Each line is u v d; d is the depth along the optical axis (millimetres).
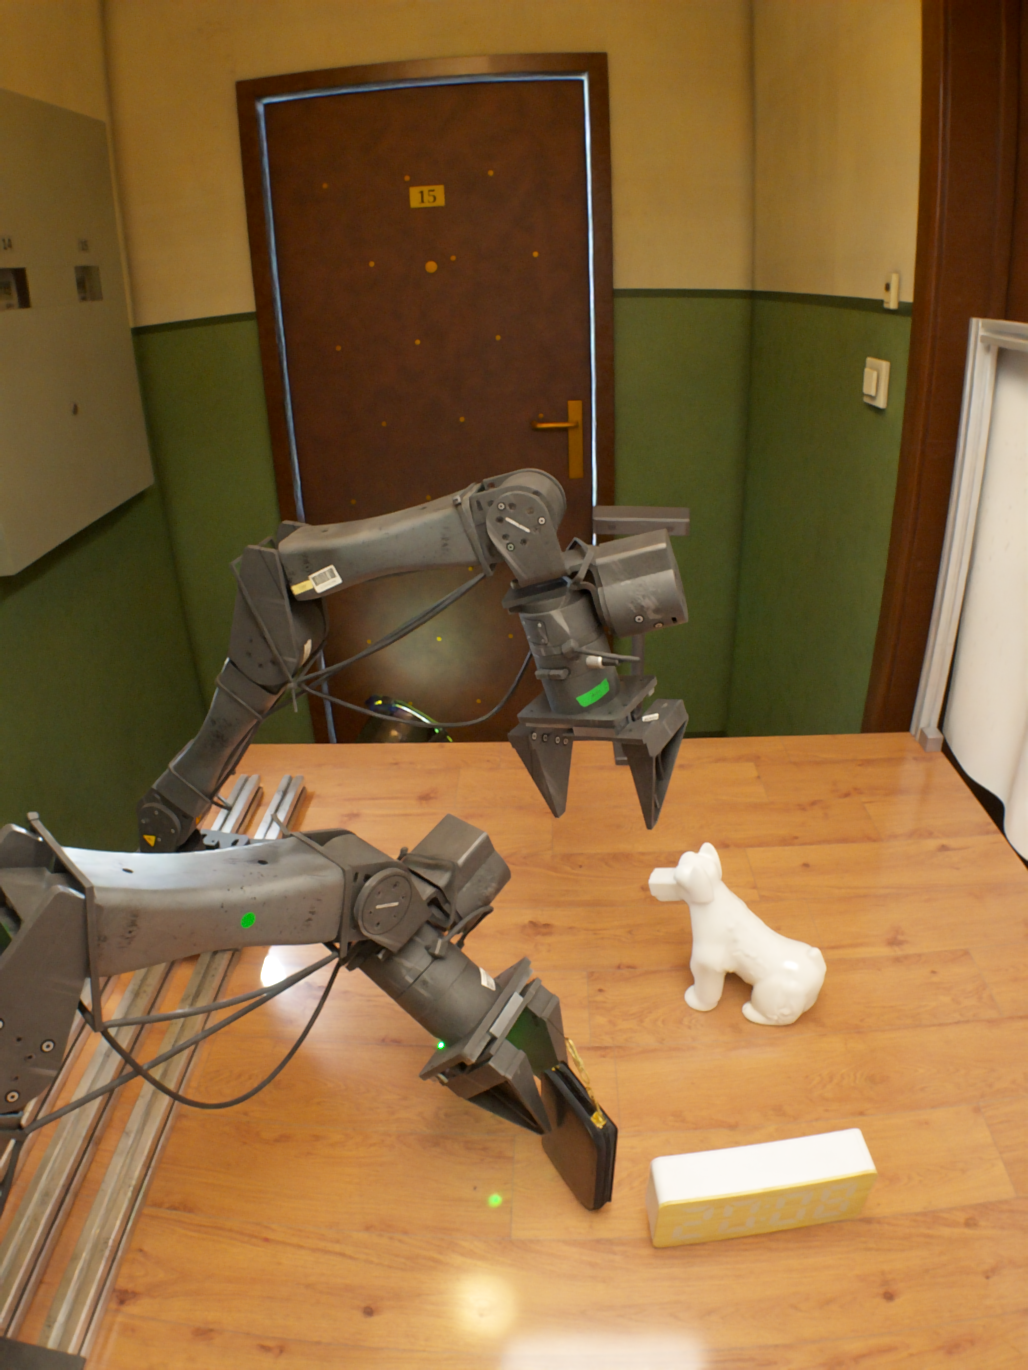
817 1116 646
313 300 2104
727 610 2461
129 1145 612
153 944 400
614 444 2232
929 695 1143
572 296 2097
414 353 2171
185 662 2479
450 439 2279
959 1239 523
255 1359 480
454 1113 679
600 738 661
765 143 1774
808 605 1810
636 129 1864
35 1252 520
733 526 2343
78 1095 653
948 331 1106
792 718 1956
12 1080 344
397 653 2578
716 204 1944
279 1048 747
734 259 2008
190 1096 693
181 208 1952
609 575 625
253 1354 484
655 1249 553
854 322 1407
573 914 905
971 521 1023
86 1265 515
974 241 1043
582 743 1231
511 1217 586
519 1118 593
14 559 1392
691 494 2304
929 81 972
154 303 2066
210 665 2565
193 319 2089
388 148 1923
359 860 523
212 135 1867
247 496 2319
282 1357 483
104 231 1667
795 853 973
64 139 1447
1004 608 997
